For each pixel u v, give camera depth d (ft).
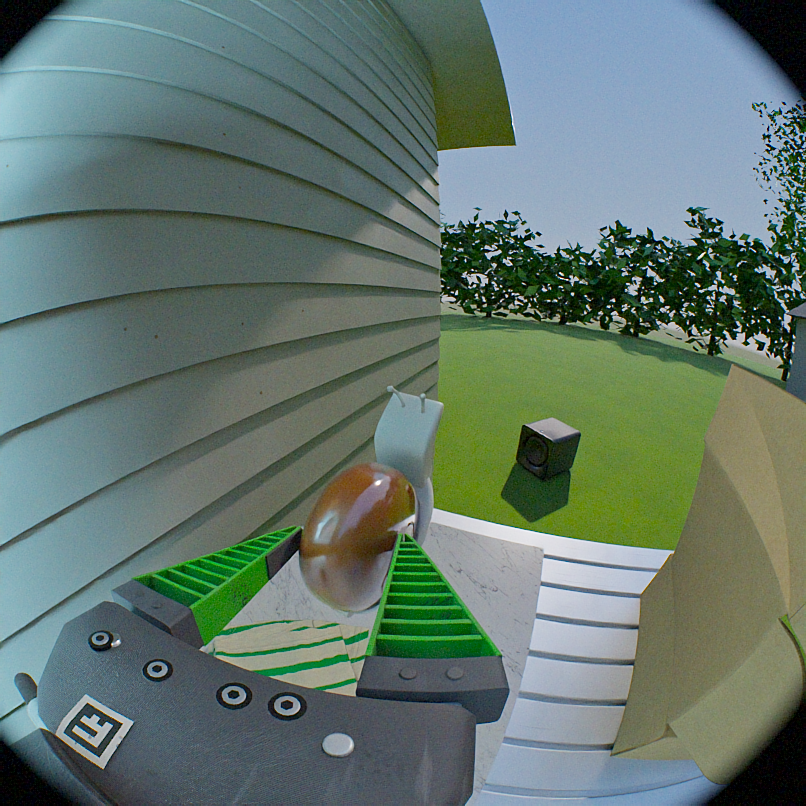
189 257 1.059
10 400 0.418
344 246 2.148
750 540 0.231
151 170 0.723
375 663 0.180
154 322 0.987
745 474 0.327
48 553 0.508
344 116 1.677
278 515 1.906
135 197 0.710
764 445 0.275
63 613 0.481
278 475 1.872
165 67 0.446
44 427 0.570
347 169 1.940
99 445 0.800
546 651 0.735
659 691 0.288
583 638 0.738
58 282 0.536
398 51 2.027
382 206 2.512
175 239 0.970
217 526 1.412
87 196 0.515
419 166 3.178
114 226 0.689
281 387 1.790
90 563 0.687
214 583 0.300
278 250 1.558
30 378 0.497
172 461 1.157
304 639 0.822
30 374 0.496
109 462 0.839
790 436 0.185
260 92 0.988
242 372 1.508
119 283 0.782
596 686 0.516
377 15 1.396
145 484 1.016
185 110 0.698
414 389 4.017
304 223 1.674
